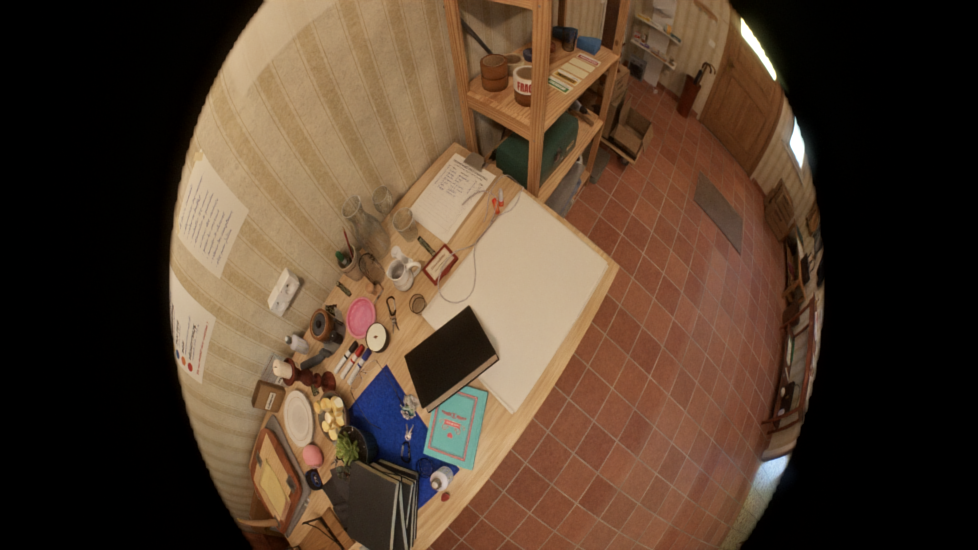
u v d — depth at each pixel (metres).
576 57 0.959
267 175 0.466
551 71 0.914
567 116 1.156
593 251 0.848
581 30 1.340
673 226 1.757
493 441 0.715
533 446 1.376
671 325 1.526
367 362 0.804
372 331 0.796
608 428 1.370
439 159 1.050
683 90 1.982
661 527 1.075
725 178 1.922
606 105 1.272
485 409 0.746
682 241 1.713
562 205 1.429
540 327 0.782
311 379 0.660
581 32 1.356
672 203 1.825
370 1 0.420
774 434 0.922
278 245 0.604
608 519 1.173
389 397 0.762
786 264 1.545
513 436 0.716
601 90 1.595
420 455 0.703
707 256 1.661
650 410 1.371
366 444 0.624
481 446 0.711
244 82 0.238
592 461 1.316
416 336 0.825
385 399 0.760
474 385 0.770
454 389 0.684
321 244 0.775
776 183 1.491
